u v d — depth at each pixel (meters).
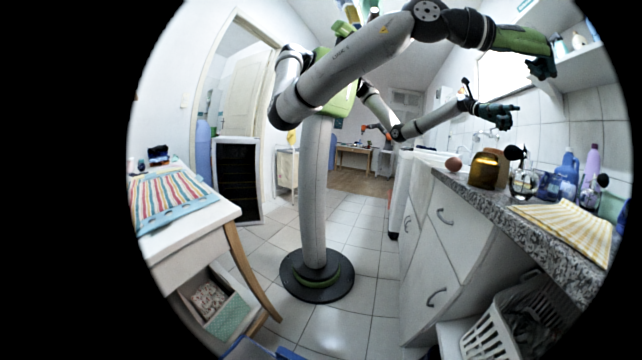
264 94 1.300
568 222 0.078
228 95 1.250
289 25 1.117
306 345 0.248
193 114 0.446
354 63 0.165
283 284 0.568
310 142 0.600
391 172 4.193
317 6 1.045
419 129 0.601
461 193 0.307
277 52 1.219
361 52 0.152
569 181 0.198
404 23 0.116
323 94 0.207
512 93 0.630
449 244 0.338
